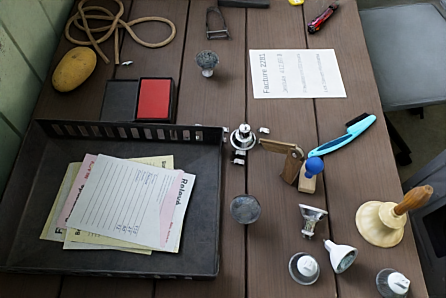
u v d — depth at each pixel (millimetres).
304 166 622
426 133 1585
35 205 587
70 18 802
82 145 648
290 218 593
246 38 813
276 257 560
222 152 654
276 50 790
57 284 530
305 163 580
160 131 673
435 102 1119
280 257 560
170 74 747
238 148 657
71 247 547
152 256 551
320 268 553
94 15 820
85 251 552
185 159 640
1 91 620
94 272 484
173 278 524
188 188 602
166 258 550
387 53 1191
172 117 691
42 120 605
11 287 526
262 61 772
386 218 540
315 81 747
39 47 742
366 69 771
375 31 1254
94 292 525
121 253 552
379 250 570
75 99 706
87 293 524
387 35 1248
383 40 1233
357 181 632
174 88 728
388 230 547
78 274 521
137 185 603
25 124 701
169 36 804
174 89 726
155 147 651
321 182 629
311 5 875
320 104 718
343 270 550
